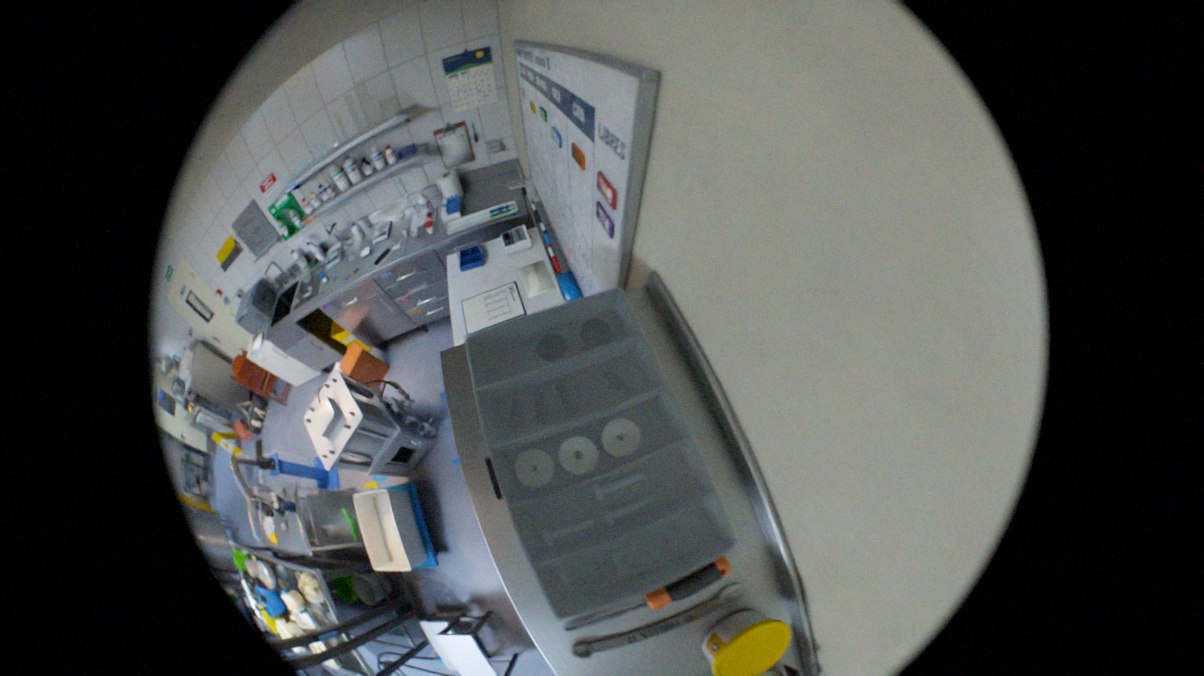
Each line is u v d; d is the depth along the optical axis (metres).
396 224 1.586
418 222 1.562
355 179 1.144
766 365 0.225
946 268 0.053
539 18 0.364
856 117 0.069
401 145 1.252
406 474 1.586
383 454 1.279
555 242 1.041
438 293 1.837
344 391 1.083
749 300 0.224
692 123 0.196
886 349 0.104
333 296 1.328
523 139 1.217
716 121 0.170
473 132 1.440
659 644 0.185
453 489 1.639
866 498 0.119
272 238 1.029
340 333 1.700
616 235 0.439
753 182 0.169
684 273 0.317
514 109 1.209
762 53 0.093
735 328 0.257
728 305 0.257
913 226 0.067
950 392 0.058
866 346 0.119
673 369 0.351
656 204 0.318
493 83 1.177
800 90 0.090
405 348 2.117
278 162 0.677
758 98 0.122
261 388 1.364
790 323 0.184
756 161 0.156
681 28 0.131
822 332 0.155
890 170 0.067
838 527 0.145
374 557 1.012
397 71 0.797
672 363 0.354
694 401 0.332
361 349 1.672
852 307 0.125
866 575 0.095
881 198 0.080
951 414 0.056
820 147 0.103
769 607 0.195
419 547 1.225
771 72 0.099
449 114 1.244
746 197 0.183
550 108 0.523
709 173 0.210
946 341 0.060
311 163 0.896
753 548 0.243
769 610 0.193
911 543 0.062
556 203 0.830
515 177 1.789
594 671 0.163
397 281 1.556
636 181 0.316
